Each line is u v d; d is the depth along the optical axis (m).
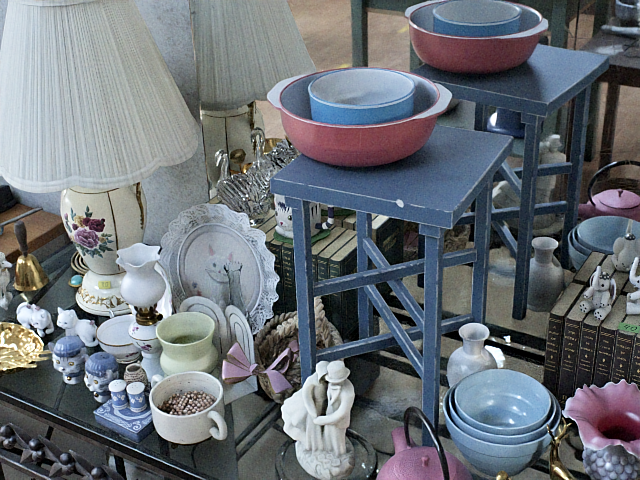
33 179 1.555
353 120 1.302
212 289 1.771
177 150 1.630
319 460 1.375
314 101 1.331
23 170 1.560
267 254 1.683
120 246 1.747
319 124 1.275
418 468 1.271
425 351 1.352
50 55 1.513
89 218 1.699
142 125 1.579
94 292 1.801
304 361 1.468
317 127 1.280
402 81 1.388
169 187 1.954
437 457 1.289
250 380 1.609
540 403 1.398
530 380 1.414
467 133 1.425
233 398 1.581
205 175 1.885
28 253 2.080
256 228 1.745
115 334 1.709
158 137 1.598
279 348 1.687
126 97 1.555
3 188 2.179
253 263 1.705
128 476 2.490
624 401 1.367
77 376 1.629
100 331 1.684
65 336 1.623
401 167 1.336
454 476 1.262
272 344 1.604
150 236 2.051
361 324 1.660
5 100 1.568
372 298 1.580
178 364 1.542
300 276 1.394
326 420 1.325
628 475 1.328
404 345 1.457
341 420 1.339
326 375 1.309
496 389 1.442
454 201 1.240
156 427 1.465
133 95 1.564
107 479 1.577
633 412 1.358
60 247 2.178
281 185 1.316
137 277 1.539
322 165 1.351
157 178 1.961
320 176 1.318
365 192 1.270
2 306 1.831
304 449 1.395
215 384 1.507
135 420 1.508
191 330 1.603
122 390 1.517
